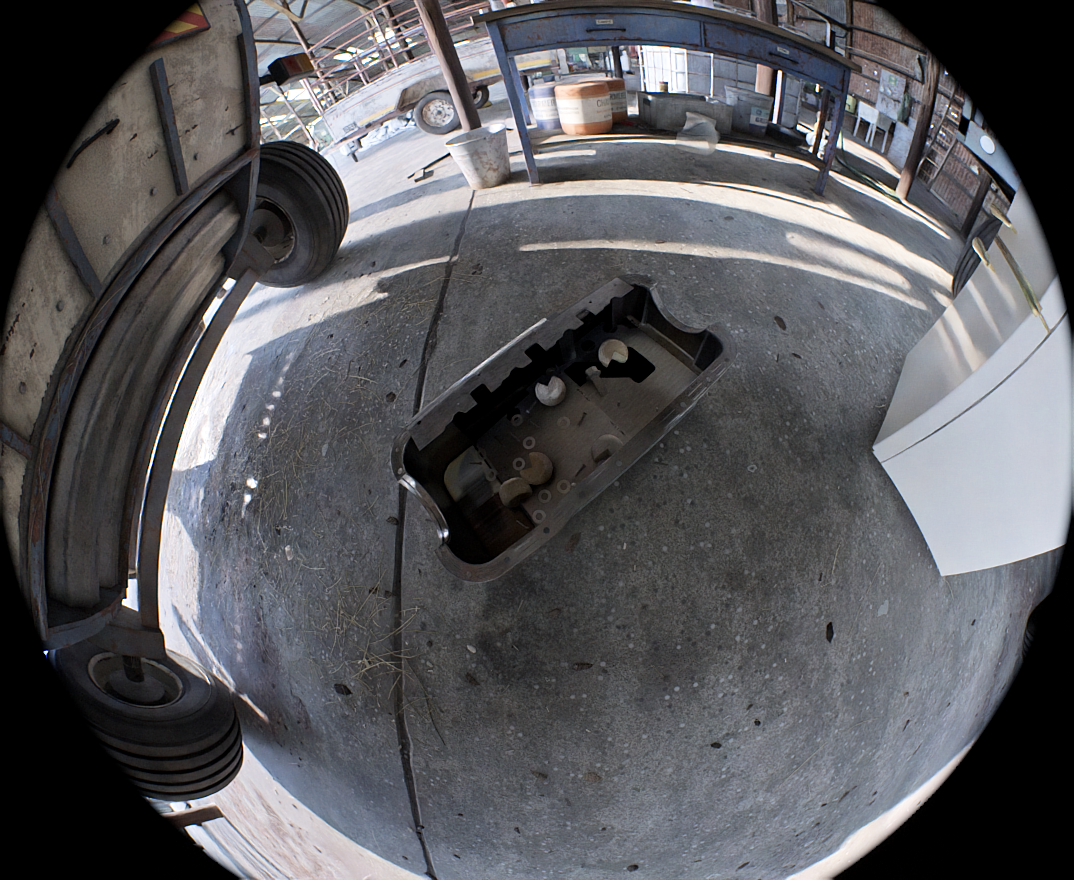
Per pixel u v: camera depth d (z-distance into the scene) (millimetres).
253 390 1011
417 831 251
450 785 338
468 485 581
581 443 542
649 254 815
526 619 498
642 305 558
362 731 413
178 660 359
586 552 530
